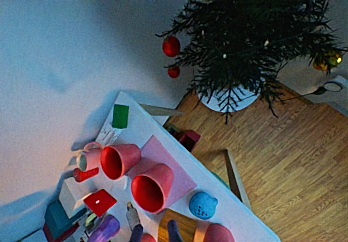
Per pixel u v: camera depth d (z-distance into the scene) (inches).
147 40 14.76
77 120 14.75
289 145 30.02
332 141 26.04
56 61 9.31
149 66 18.25
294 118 29.38
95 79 13.04
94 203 15.70
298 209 29.23
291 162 29.90
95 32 10.07
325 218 26.53
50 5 7.02
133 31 12.62
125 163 11.56
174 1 13.71
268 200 32.38
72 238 26.51
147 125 14.30
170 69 14.10
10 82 7.87
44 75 9.27
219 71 6.92
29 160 12.94
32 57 8.01
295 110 29.22
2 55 6.76
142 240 13.79
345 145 24.90
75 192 17.14
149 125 14.17
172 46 9.73
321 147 27.04
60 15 7.71
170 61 21.46
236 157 35.87
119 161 14.52
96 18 9.43
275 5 3.67
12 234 18.47
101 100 15.63
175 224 5.24
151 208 10.26
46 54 8.53
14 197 14.29
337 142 25.60
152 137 14.04
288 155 30.17
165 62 20.57
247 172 34.65
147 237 14.26
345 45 12.45
